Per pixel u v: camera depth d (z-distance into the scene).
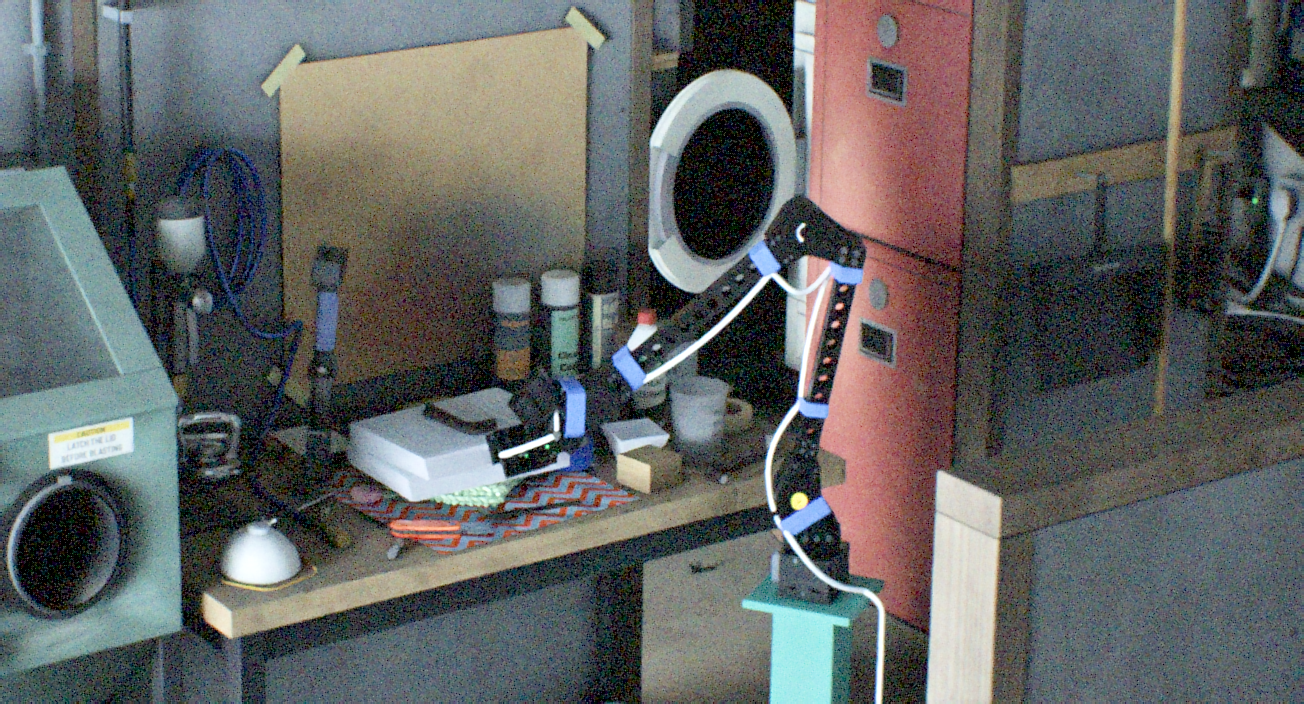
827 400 4.545
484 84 5.079
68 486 4.141
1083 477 2.830
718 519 4.816
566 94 5.181
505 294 5.084
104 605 4.243
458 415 4.795
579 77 5.188
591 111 5.231
